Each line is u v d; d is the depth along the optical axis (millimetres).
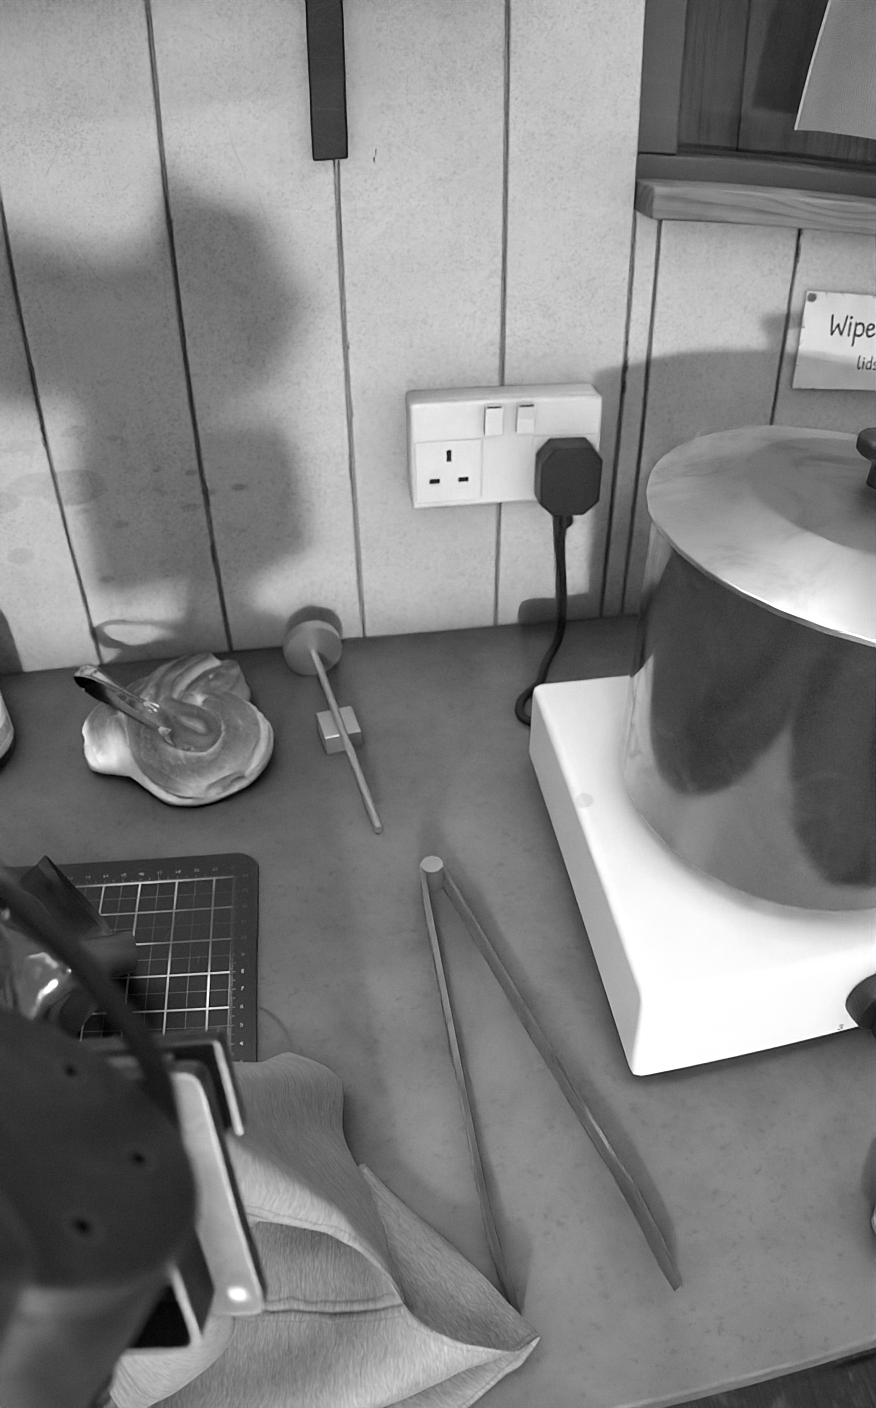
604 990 521
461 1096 454
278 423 674
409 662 776
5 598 725
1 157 514
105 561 721
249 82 516
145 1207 105
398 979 530
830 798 405
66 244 561
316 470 703
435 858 579
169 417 656
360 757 683
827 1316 360
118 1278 90
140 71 498
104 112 511
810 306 665
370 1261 369
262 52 505
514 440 676
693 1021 446
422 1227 398
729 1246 394
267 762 664
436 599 795
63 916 537
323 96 520
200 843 615
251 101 524
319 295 618
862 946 450
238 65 508
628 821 527
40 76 487
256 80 516
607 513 766
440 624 812
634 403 706
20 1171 98
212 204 564
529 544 774
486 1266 392
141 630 767
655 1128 449
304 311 623
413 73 528
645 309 657
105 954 450
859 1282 371
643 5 514
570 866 568
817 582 369
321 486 712
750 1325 360
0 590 720
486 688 747
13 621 740
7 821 627
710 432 544
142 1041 127
